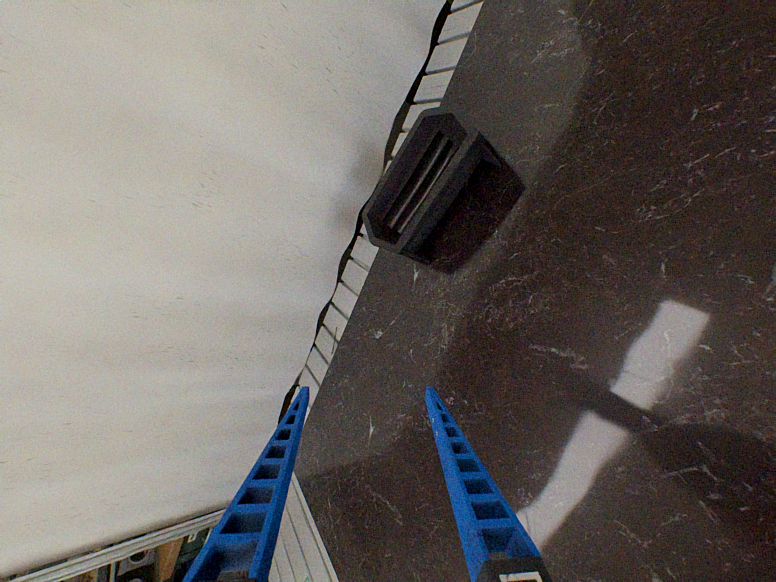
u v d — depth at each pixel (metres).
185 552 1.147
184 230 0.440
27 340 0.378
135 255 0.404
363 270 0.576
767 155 0.224
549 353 0.310
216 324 0.523
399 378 0.457
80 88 0.327
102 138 0.349
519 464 0.312
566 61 0.353
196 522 0.659
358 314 0.561
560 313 0.310
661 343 0.249
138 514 0.604
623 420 0.258
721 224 0.236
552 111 0.355
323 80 0.478
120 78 0.335
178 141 0.398
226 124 0.409
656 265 0.260
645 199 0.274
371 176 0.580
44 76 0.309
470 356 0.376
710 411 0.223
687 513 0.222
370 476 0.464
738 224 0.229
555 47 0.367
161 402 0.526
